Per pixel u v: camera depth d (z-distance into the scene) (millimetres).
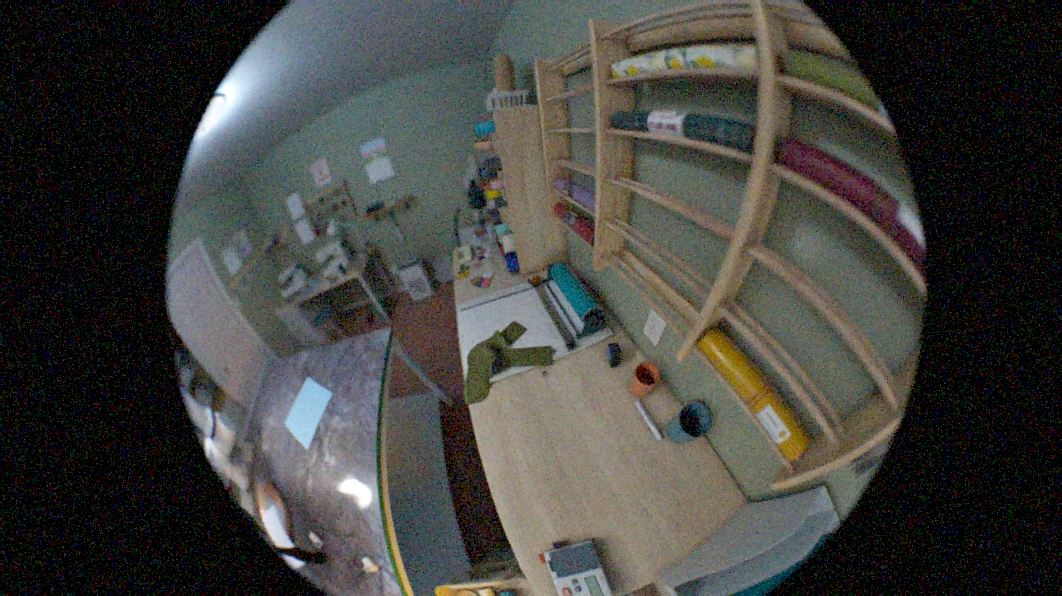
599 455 482
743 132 165
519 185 848
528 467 472
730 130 180
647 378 625
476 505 885
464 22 687
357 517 257
